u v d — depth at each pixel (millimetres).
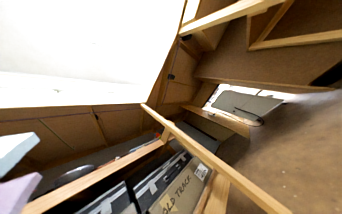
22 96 958
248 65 586
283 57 472
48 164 603
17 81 877
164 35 1473
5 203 96
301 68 439
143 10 1113
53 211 351
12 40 734
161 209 297
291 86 474
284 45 441
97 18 901
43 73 946
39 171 555
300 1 402
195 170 462
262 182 298
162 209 297
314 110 382
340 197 158
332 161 205
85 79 1201
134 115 859
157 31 1368
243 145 655
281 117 555
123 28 1106
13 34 721
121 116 760
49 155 585
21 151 155
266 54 515
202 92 1313
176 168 488
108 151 807
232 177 245
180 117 1797
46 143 524
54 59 931
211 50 730
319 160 226
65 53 950
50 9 748
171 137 709
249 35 422
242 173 413
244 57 592
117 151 826
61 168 607
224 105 969
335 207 154
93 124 639
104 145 846
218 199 350
